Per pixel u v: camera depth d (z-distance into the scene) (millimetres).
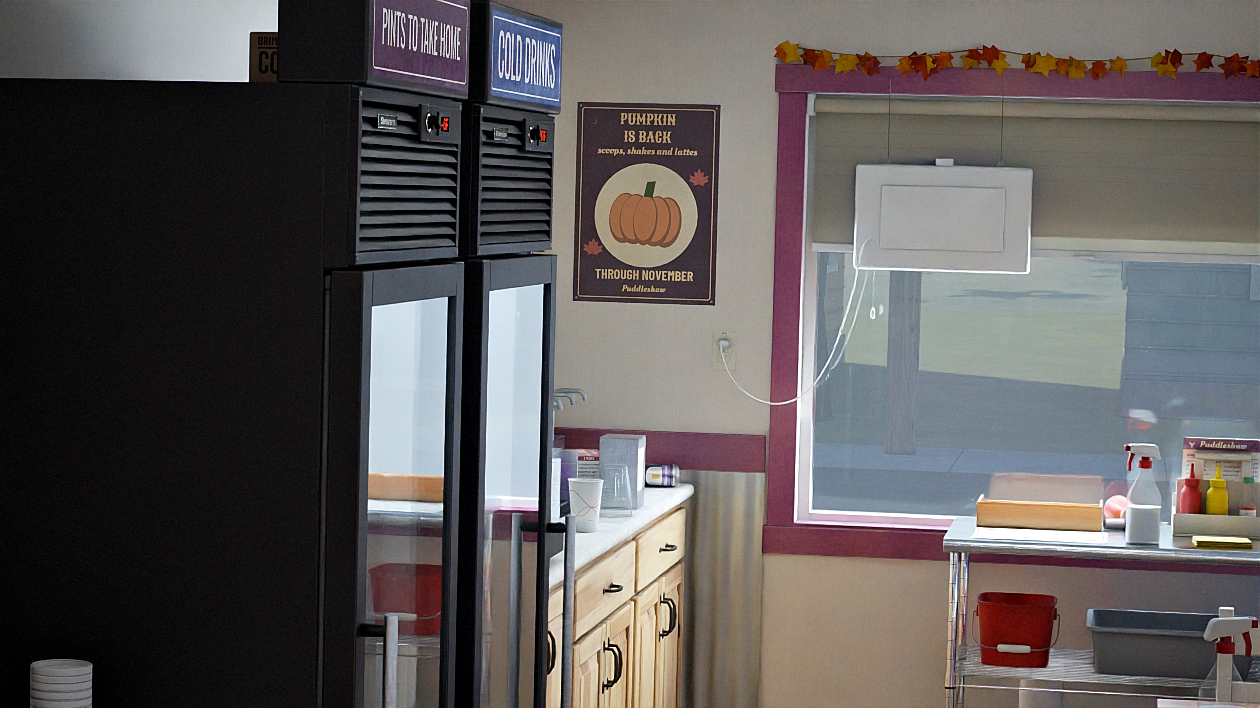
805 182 8324
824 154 8312
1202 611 8173
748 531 8377
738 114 8329
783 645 8384
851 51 8264
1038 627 7759
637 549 7561
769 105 8312
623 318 8417
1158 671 7675
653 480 8203
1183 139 8138
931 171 8197
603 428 8444
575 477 7424
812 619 8366
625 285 8407
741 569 8382
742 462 8360
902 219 8213
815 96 8304
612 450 7621
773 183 8321
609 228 8406
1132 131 8161
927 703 8321
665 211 8376
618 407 8433
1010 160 8221
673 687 8238
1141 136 8157
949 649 7659
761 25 8304
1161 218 8154
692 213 8362
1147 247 8165
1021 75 8163
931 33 8222
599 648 7040
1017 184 8157
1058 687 7940
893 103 8230
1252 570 8122
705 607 8414
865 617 8339
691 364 8389
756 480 8372
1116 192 8172
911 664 8323
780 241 8308
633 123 8379
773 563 8377
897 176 8214
